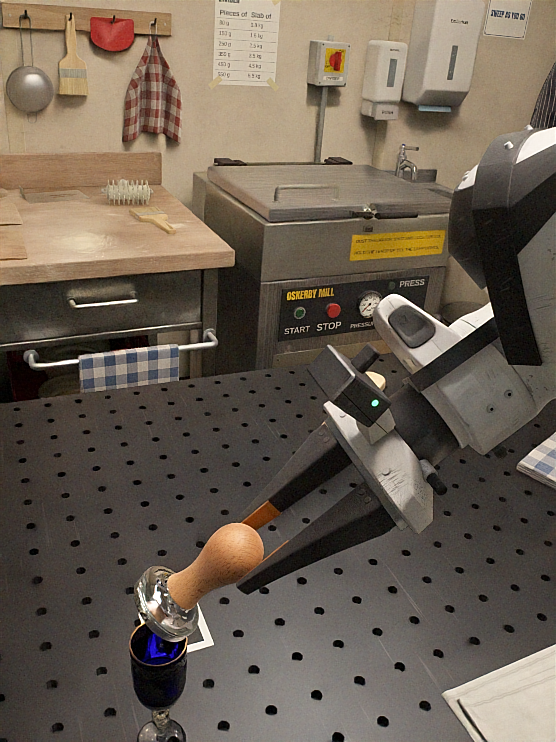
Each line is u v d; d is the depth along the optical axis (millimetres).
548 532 927
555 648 745
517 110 2524
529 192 326
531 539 911
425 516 432
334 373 417
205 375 1712
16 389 1703
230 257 1552
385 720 660
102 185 1987
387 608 785
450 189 2409
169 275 1545
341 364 416
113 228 1626
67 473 963
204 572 467
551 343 361
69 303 1468
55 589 771
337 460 495
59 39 1780
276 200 1609
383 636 748
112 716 649
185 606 479
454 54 2155
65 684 663
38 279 1388
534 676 707
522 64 2437
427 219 1771
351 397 411
